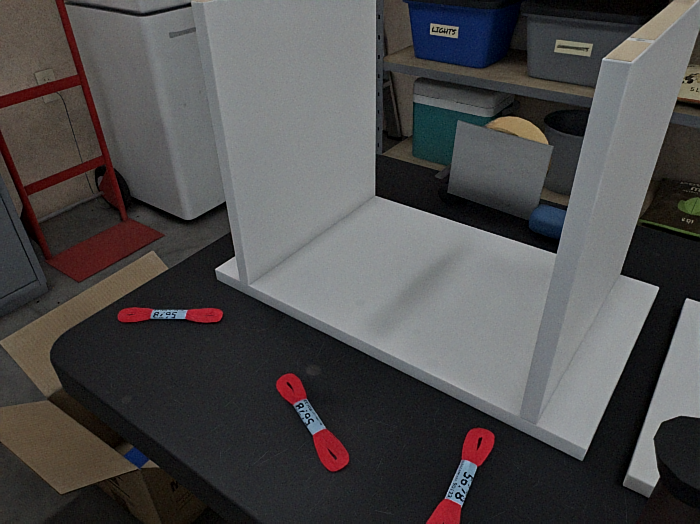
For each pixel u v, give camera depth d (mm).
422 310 593
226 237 752
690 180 2183
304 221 683
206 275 682
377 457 465
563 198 2151
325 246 699
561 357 456
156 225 2218
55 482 896
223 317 617
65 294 1864
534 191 716
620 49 315
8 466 1322
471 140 734
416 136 2427
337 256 680
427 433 483
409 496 435
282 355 566
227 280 660
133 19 1754
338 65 636
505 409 482
